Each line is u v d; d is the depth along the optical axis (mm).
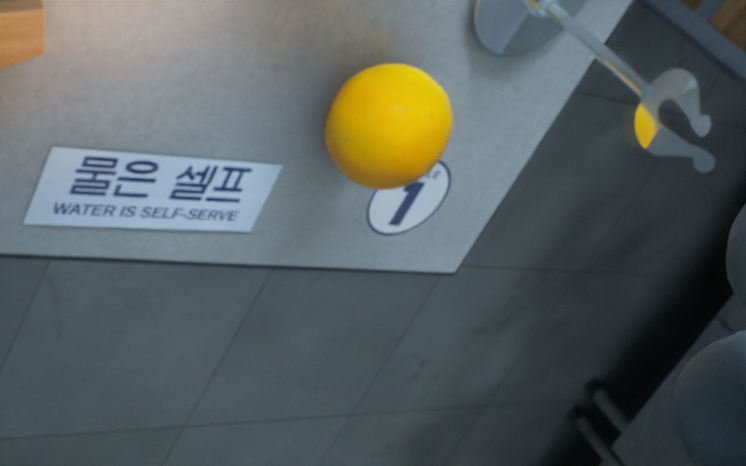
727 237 2718
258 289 1968
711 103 2305
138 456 2106
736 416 119
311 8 590
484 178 758
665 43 2097
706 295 2864
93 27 532
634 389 3012
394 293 2179
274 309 2026
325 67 622
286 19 586
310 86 625
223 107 603
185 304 1898
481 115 714
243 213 662
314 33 602
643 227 2489
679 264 2684
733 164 2508
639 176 2347
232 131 618
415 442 2600
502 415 2730
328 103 640
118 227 621
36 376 1830
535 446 2934
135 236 632
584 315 2613
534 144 762
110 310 1817
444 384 2497
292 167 659
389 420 2478
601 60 622
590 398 2913
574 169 2213
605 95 2108
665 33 2077
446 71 672
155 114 583
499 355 2536
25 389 1837
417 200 737
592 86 2070
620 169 2294
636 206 2417
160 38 555
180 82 578
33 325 1753
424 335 2328
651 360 2949
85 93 553
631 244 2511
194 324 1943
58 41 527
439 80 674
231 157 630
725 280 2863
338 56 621
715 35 1304
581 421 2870
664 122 2264
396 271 777
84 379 1892
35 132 553
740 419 119
